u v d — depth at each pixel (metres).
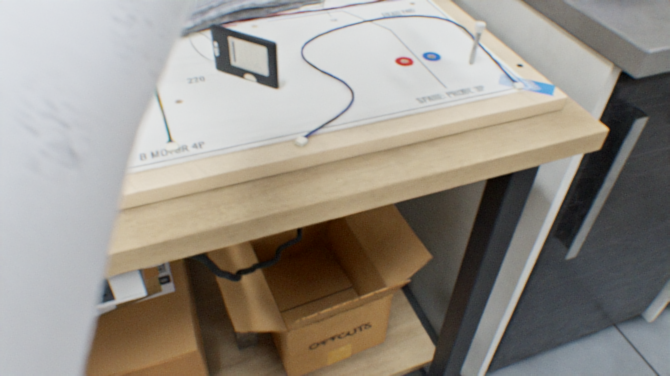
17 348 0.090
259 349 1.037
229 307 0.863
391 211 1.021
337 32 0.661
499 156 0.524
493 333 1.088
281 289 1.132
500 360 1.214
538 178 0.845
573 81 0.729
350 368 1.014
